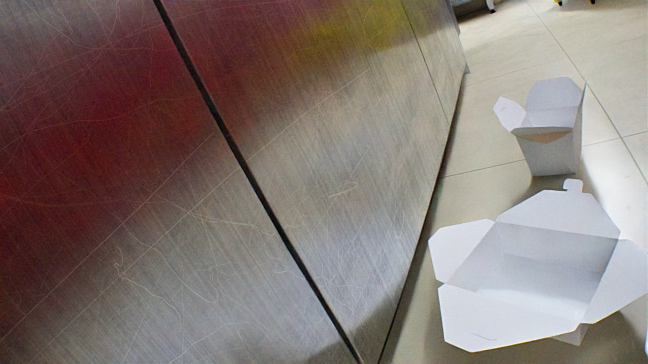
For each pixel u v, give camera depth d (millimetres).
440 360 406
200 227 217
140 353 167
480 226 500
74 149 162
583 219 409
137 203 186
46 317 135
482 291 466
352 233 361
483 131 881
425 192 563
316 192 325
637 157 528
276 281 261
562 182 577
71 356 139
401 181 490
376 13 554
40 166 146
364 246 375
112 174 177
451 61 981
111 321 159
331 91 383
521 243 476
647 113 613
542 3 2034
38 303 133
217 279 219
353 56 447
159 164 202
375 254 391
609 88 770
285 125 307
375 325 362
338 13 438
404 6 704
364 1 523
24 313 127
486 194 654
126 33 196
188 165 219
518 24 1771
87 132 169
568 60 1038
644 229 408
